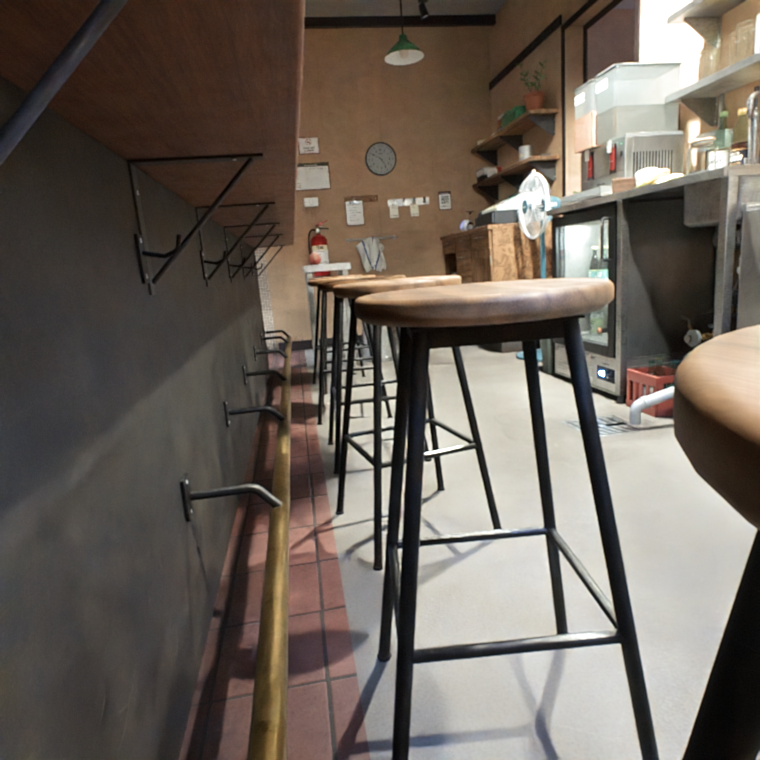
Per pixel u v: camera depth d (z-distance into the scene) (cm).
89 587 56.7
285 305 490.8
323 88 461.1
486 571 122.9
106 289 71.9
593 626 102.1
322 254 471.1
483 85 481.9
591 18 347.9
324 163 471.6
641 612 104.9
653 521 139.0
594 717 82.2
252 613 114.5
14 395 46.3
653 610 105.2
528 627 103.3
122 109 63.2
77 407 58.7
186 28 44.3
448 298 55.1
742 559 119.5
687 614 103.3
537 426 83.7
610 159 258.7
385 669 95.5
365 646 101.7
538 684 89.4
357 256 492.8
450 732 81.7
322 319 247.3
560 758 76.0
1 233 47.1
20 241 50.3
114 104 61.2
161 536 84.2
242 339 236.5
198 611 102.5
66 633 50.7
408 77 470.4
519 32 416.6
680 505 146.3
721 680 18.9
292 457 209.7
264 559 135.9
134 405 78.2
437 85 475.6
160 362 95.2
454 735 81.1
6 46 44.9
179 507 97.1
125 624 65.4
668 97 239.9
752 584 17.8
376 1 417.2
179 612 89.5
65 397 56.0
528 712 84.1
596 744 77.7
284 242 351.3
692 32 248.0
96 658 56.4
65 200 61.7
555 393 273.0
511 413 244.6
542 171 384.5
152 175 102.5
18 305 48.6
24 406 47.7
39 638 45.9
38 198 55.0
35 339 51.1
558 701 85.7
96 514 60.5
